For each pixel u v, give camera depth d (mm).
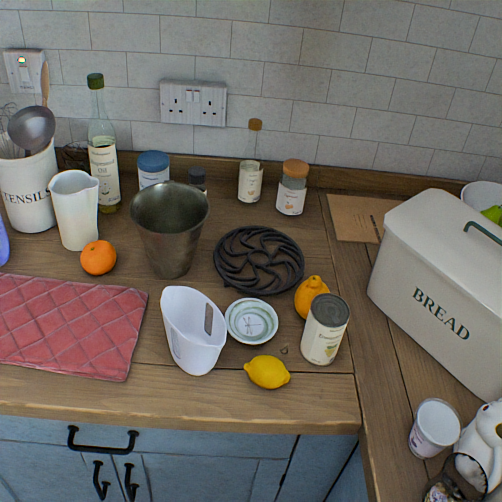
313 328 689
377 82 947
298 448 791
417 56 906
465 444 597
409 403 696
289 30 878
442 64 916
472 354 686
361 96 969
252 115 1001
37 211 871
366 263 927
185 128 1021
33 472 903
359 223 1019
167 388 679
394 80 943
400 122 1008
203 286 839
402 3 837
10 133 715
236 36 886
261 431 673
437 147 1049
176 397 669
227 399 675
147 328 757
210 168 1079
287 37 887
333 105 984
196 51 905
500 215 952
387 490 589
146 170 865
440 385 722
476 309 651
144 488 919
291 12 854
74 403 643
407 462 621
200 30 877
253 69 932
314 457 817
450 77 934
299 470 856
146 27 871
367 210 1059
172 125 1015
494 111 983
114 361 679
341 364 739
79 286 784
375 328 802
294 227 991
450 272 669
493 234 733
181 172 1086
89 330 716
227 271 850
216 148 1055
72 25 862
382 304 824
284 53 909
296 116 1003
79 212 822
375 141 1042
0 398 633
